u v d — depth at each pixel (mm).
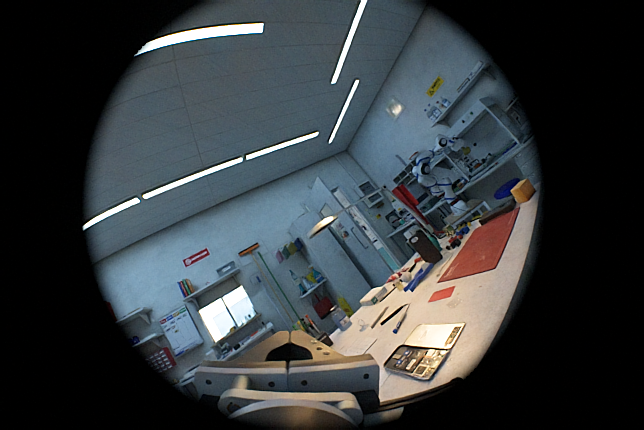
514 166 2112
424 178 1974
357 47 2136
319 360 91
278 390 80
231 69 1555
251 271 2771
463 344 326
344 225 2761
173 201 2415
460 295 487
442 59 2252
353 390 83
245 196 3285
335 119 3160
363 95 3050
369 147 3873
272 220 3207
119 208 1862
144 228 2441
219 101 1737
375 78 2847
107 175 1536
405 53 2578
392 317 652
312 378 82
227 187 2913
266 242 3017
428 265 783
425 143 2964
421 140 2995
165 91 1361
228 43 1363
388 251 3520
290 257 3002
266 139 2574
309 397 67
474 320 364
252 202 3267
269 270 2776
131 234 2355
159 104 1409
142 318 2131
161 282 2396
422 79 2575
